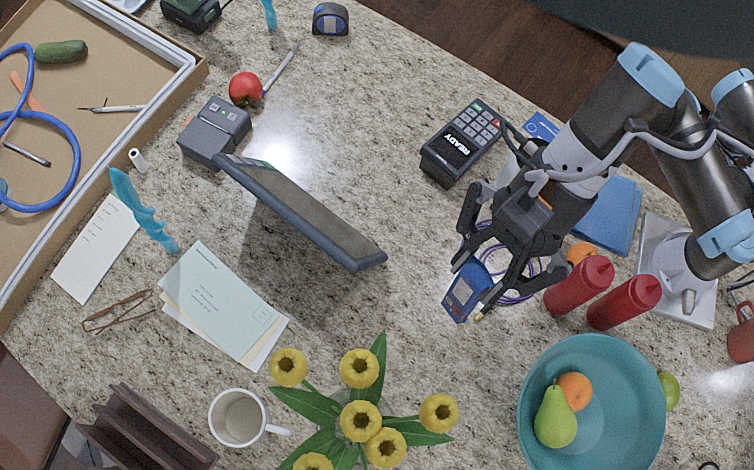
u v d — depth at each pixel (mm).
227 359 871
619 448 822
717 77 1930
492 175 1001
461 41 2220
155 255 918
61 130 966
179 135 993
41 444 1039
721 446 858
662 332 924
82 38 1056
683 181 480
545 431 797
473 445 849
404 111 1033
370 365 513
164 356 865
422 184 987
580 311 929
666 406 836
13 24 1042
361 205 968
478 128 974
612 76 442
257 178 805
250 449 828
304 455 483
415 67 1068
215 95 1024
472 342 902
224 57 1054
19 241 905
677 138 479
